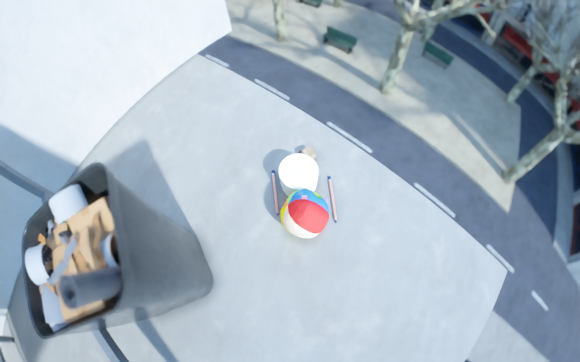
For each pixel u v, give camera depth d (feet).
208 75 3.619
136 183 2.859
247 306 2.262
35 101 1.704
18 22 0.742
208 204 2.715
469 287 2.189
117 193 1.123
